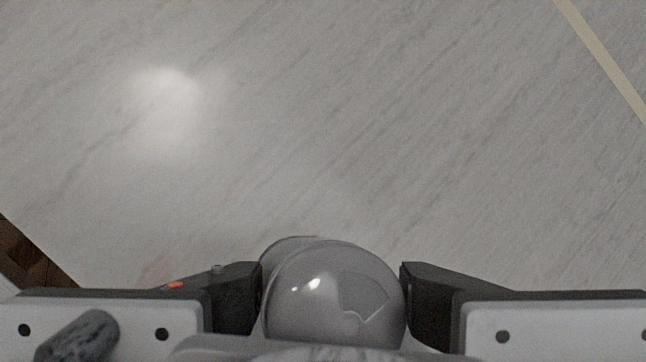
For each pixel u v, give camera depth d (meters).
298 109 0.207
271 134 0.203
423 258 0.223
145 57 0.189
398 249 0.219
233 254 0.196
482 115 0.237
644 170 0.270
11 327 0.079
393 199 0.219
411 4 0.228
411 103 0.225
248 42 0.202
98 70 0.183
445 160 0.229
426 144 0.226
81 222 0.179
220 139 0.197
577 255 0.251
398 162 0.221
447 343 0.123
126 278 0.183
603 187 0.259
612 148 0.263
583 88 0.259
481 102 0.237
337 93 0.213
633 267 0.264
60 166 0.177
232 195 0.197
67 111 0.179
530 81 0.247
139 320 0.078
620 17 0.271
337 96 0.213
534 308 0.076
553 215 0.247
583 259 0.252
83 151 0.180
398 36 0.224
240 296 0.130
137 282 0.184
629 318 0.075
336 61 0.214
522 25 0.248
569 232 0.250
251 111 0.201
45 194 0.175
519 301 0.079
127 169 0.185
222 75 0.198
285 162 0.205
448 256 0.227
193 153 0.193
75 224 0.178
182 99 0.193
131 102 0.187
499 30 0.243
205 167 0.194
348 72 0.216
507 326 0.076
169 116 0.191
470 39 0.237
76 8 0.182
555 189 0.249
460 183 0.231
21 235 0.847
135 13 0.189
